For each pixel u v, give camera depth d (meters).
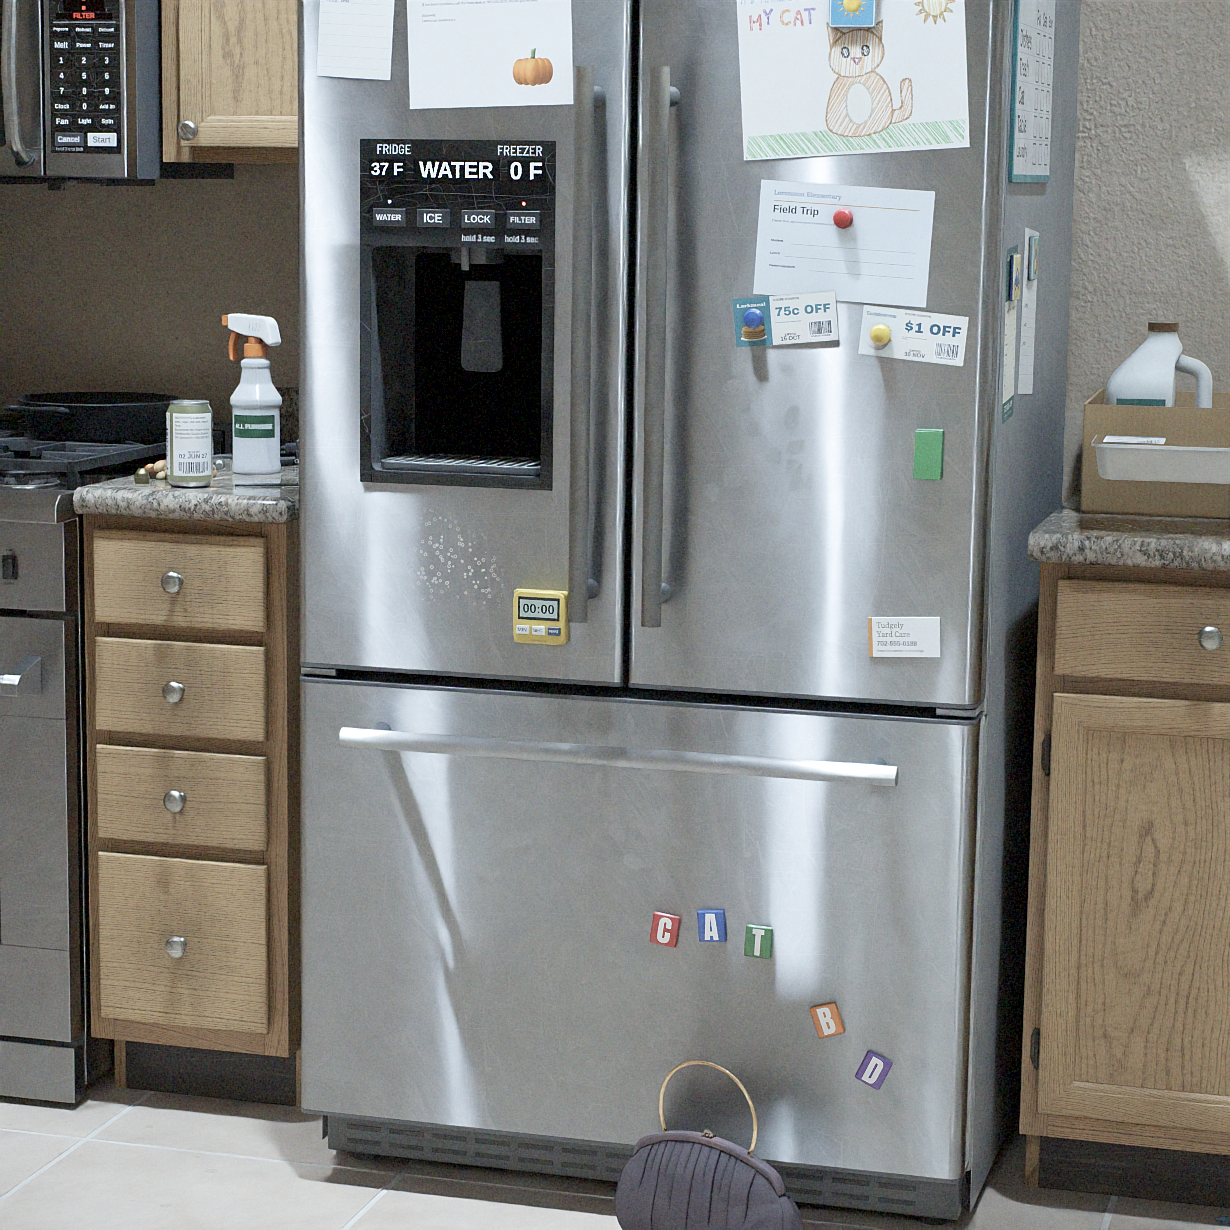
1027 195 3.714
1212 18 4.137
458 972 3.777
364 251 3.664
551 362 3.617
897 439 3.512
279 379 4.616
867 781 3.521
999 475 3.608
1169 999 3.731
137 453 4.267
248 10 4.205
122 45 4.178
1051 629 3.715
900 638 3.545
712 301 3.551
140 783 4.086
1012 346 3.652
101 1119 4.134
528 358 3.763
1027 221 3.727
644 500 3.549
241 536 3.991
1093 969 3.753
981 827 3.648
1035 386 3.895
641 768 3.665
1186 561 3.622
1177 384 4.226
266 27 4.201
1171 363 3.994
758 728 3.614
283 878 4.070
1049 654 3.721
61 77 4.209
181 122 4.221
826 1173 3.759
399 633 3.730
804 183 3.497
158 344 4.665
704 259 3.546
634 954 3.705
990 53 3.415
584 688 3.727
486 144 3.599
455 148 3.611
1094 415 3.878
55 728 4.073
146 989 4.132
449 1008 3.788
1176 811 3.693
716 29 3.500
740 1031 3.680
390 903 3.789
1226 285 4.186
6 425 4.659
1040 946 3.781
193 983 4.109
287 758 4.042
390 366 3.750
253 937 4.072
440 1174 3.928
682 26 3.511
